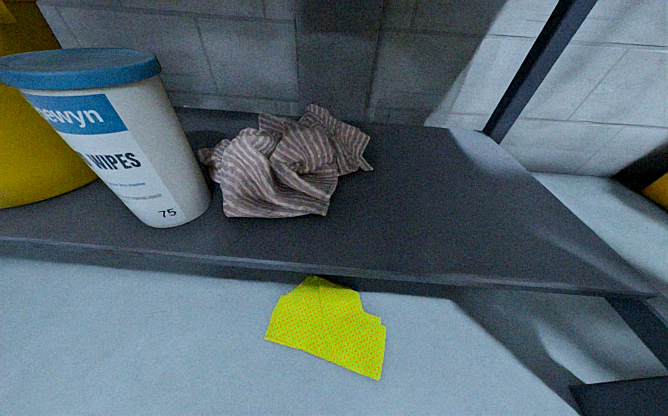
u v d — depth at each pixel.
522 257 0.291
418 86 0.654
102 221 0.298
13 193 0.294
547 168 0.825
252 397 0.318
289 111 0.735
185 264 0.471
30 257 0.462
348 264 0.269
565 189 0.761
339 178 0.404
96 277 0.438
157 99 0.217
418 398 0.327
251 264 0.271
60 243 0.270
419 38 0.573
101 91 0.179
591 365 0.371
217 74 0.668
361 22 0.521
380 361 0.350
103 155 0.209
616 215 0.670
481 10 0.527
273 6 0.547
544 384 0.348
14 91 0.254
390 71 0.631
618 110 0.665
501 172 0.449
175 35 0.605
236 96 0.712
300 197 0.324
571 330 0.412
